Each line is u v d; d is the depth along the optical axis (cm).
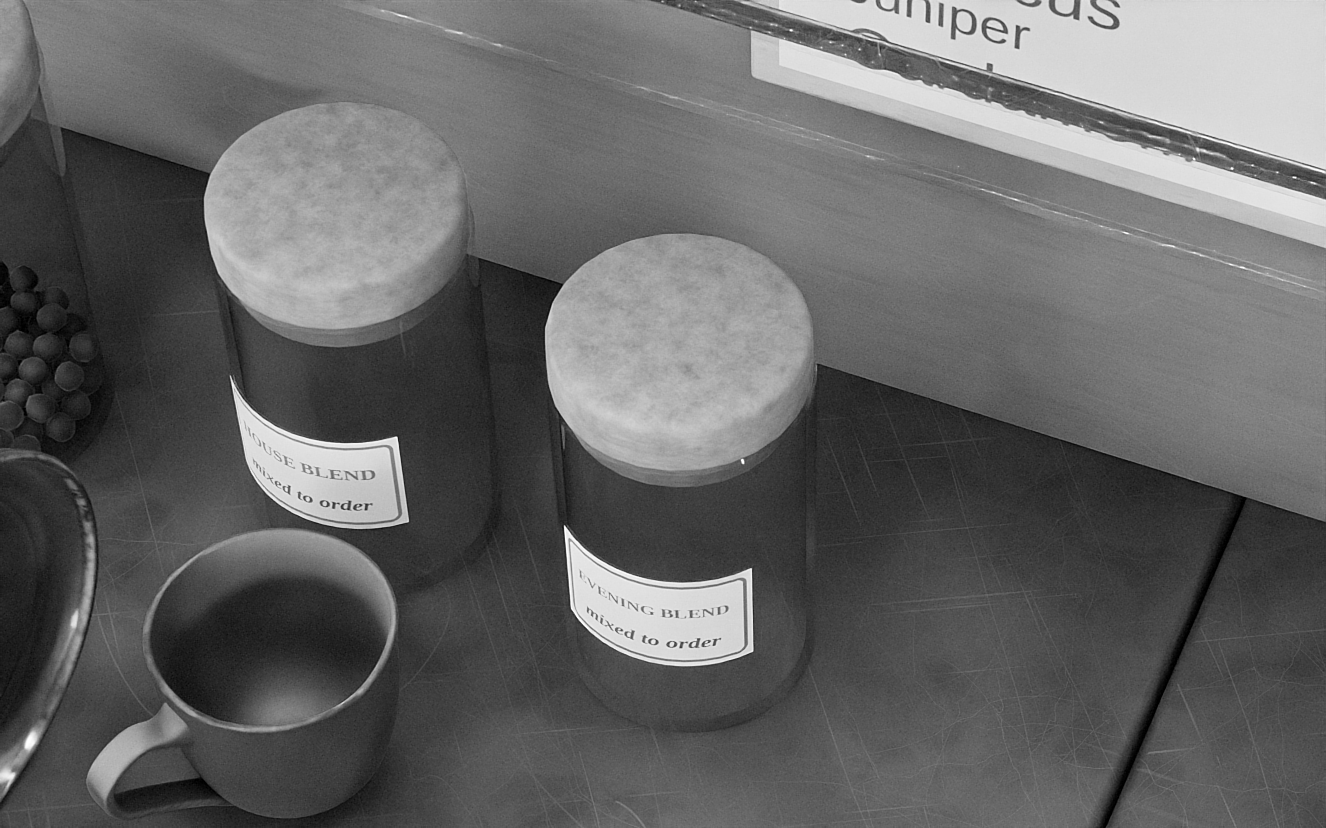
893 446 116.0
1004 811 107.5
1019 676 110.6
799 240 113.5
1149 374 112.3
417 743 108.2
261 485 109.1
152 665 101.1
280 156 103.1
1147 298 109.7
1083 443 116.0
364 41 113.8
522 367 117.4
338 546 104.1
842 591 112.3
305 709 108.0
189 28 116.5
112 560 112.0
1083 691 110.3
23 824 105.9
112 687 109.1
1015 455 115.9
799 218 112.7
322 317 101.1
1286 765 109.0
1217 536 114.3
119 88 120.2
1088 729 109.5
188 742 101.6
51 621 106.1
